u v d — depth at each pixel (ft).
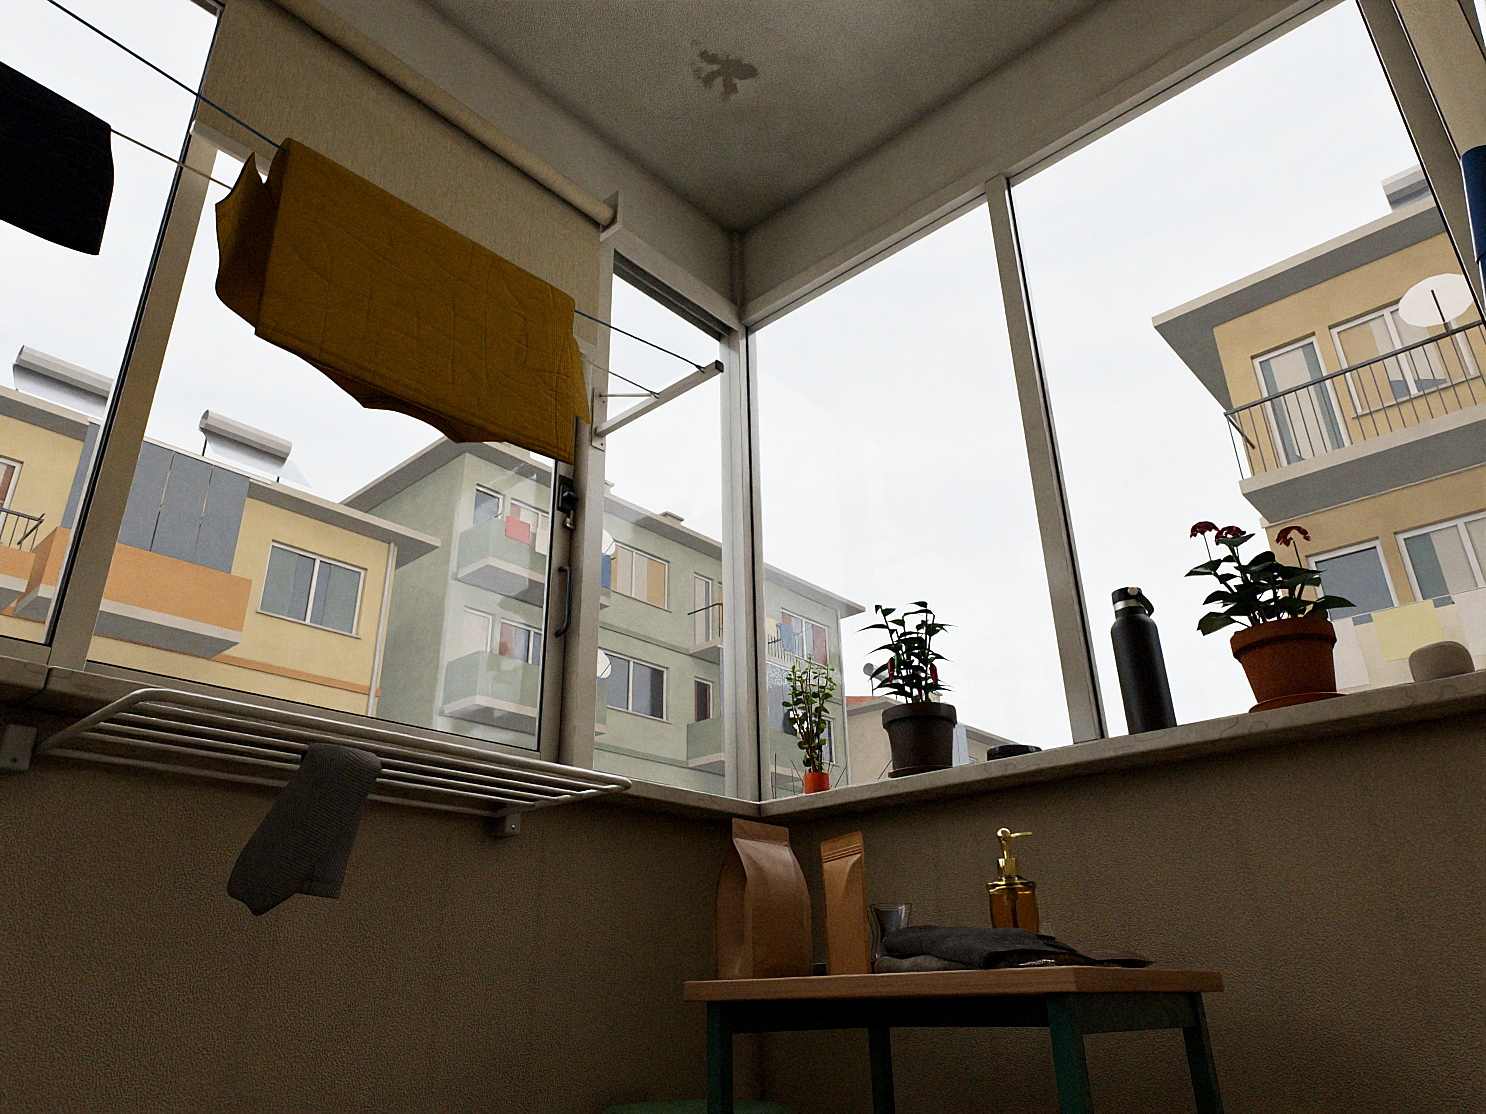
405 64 6.339
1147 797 5.098
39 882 3.742
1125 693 5.271
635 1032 5.564
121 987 3.839
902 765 5.854
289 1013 4.259
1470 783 4.224
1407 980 4.173
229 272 4.295
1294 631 4.600
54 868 3.790
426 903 4.864
